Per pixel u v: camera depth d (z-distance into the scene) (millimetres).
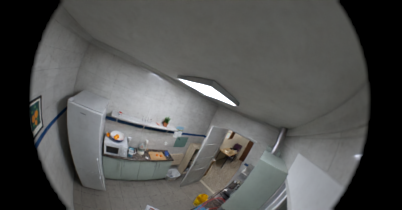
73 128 458
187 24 242
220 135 2456
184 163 2704
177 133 2410
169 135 2266
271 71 272
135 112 1610
